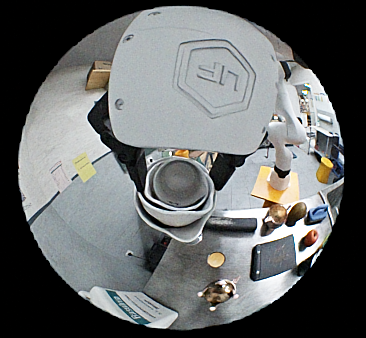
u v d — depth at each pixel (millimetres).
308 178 580
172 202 108
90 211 458
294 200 229
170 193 124
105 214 572
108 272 182
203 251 233
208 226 295
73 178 378
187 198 115
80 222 345
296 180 293
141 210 98
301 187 631
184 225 95
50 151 182
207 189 100
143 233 870
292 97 788
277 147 295
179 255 242
